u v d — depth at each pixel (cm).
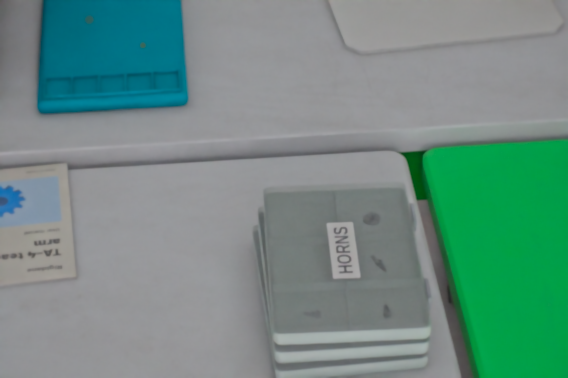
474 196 184.3
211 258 176.0
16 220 180.9
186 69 200.0
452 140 193.3
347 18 210.4
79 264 175.4
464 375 264.3
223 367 162.4
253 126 192.3
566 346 164.4
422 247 177.2
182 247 177.5
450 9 212.0
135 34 205.2
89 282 173.0
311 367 161.7
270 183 186.6
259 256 175.4
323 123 192.7
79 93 194.7
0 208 182.7
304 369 159.7
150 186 186.4
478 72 201.1
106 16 208.8
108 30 206.1
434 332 166.2
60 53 201.8
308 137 191.1
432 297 170.6
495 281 172.5
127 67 199.2
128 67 199.2
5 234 179.0
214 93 197.9
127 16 208.7
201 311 169.1
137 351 164.4
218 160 192.0
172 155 190.9
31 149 189.0
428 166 189.1
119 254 176.7
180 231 179.7
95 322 167.9
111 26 206.8
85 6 210.8
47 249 176.8
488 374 161.3
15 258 175.7
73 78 197.3
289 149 192.0
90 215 182.2
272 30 209.4
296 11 213.1
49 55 201.5
